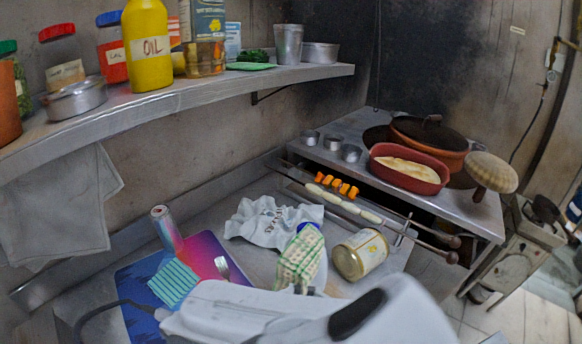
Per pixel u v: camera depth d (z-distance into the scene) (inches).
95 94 7.22
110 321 13.77
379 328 2.55
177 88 9.31
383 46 48.29
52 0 7.80
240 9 20.90
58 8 8.50
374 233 19.56
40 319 9.16
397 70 48.74
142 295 16.69
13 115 4.82
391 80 51.00
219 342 4.67
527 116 29.96
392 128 34.37
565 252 42.37
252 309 6.08
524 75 27.39
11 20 5.91
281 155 37.64
